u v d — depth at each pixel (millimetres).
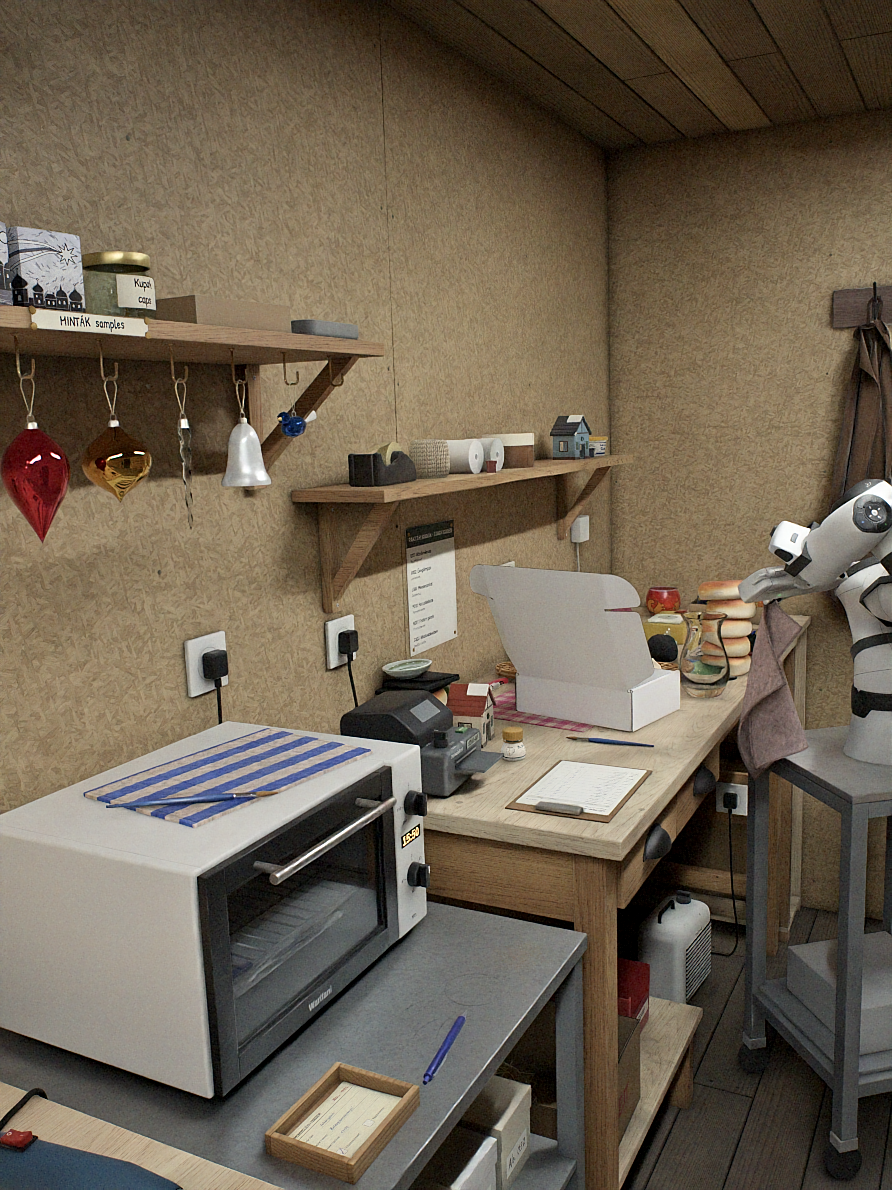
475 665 2381
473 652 2369
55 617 1293
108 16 1326
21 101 1214
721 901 3086
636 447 3125
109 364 1355
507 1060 2030
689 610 2948
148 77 1393
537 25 2036
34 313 949
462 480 1878
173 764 1320
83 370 1316
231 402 1576
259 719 1672
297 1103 1023
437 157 2118
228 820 1135
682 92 2492
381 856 1305
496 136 2361
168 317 1196
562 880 1520
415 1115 1033
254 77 1590
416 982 1280
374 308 1928
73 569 1316
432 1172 1253
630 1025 1904
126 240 1371
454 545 2261
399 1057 1129
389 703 1695
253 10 1581
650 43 2155
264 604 1671
